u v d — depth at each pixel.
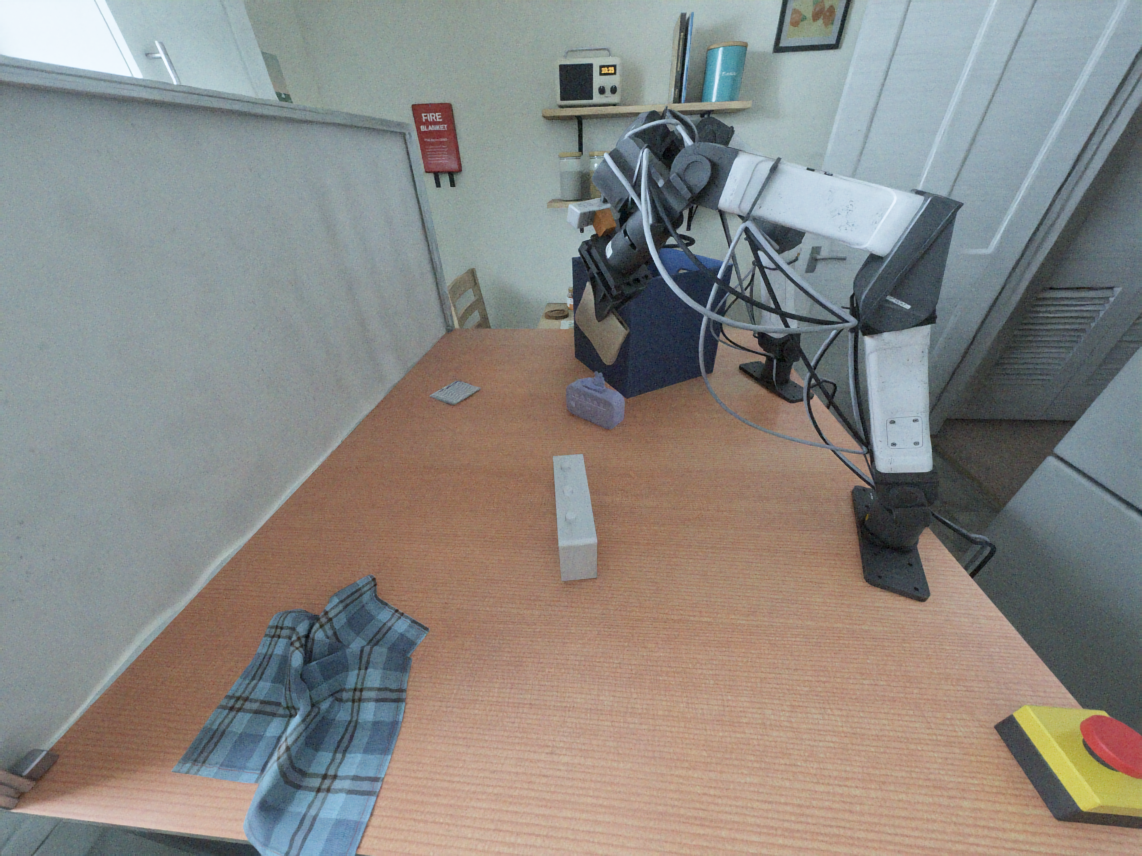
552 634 0.479
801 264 1.779
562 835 0.336
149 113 0.476
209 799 0.362
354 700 0.414
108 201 0.440
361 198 0.886
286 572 0.563
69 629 0.417
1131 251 1.801
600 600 0.514
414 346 1.138
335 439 0.811
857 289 0.445
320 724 0.405
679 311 0.881
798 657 0.450
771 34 1.484
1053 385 2.192
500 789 0.362
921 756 0.374
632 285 0.574
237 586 0.546
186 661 0.465
